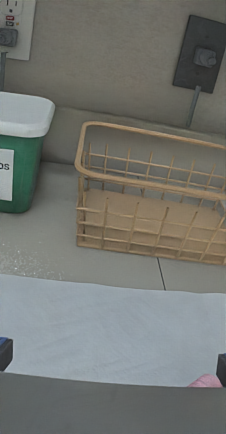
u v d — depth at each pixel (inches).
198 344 12.40
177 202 21.02
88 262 15.26
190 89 22.35
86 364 10.93
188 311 13.73
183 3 19.43
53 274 14.21
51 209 18.14
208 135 22.35
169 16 19.82
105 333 12.16
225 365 4.51
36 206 18.10
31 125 14.39
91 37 20.25
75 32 20.02
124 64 21.27
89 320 12.48
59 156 22.45
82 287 13.82
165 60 21.27
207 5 19.53
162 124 22.13
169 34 20.41
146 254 16.33
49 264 14.66
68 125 21.40
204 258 16.80
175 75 21.64
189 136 22.29
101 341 11.81
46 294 13.15
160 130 21.96
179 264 16.37
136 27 20.09
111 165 23.04
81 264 15.06
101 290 13.90
